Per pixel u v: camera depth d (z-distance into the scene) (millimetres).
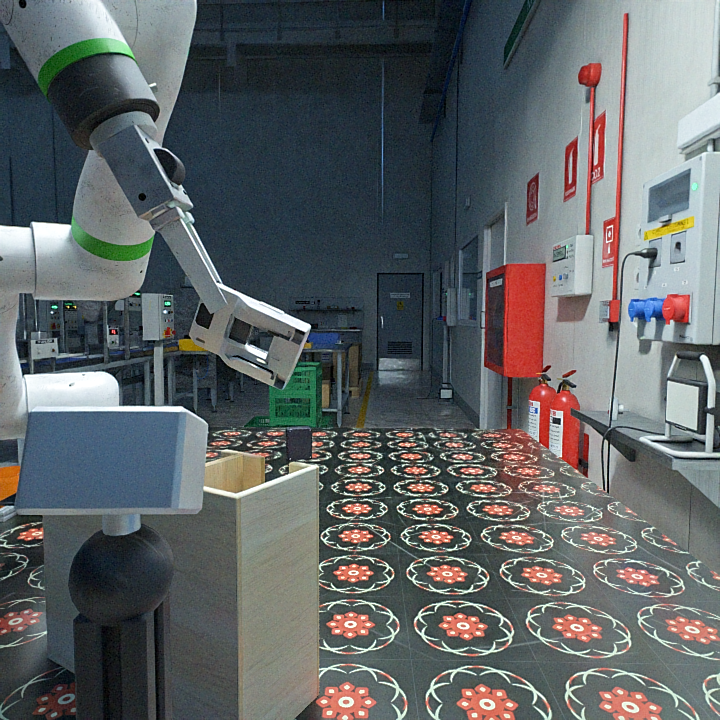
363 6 11610
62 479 145
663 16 2006
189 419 154
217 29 11137
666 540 1024
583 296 2777
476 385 5964
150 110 621
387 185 11856
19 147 12154
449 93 8710
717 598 815
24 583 853
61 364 3838
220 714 512
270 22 11076
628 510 1181
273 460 1575
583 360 2771
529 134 3846
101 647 154
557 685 621
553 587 844
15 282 875
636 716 575
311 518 578
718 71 1658
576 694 607
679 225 1632
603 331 2521
